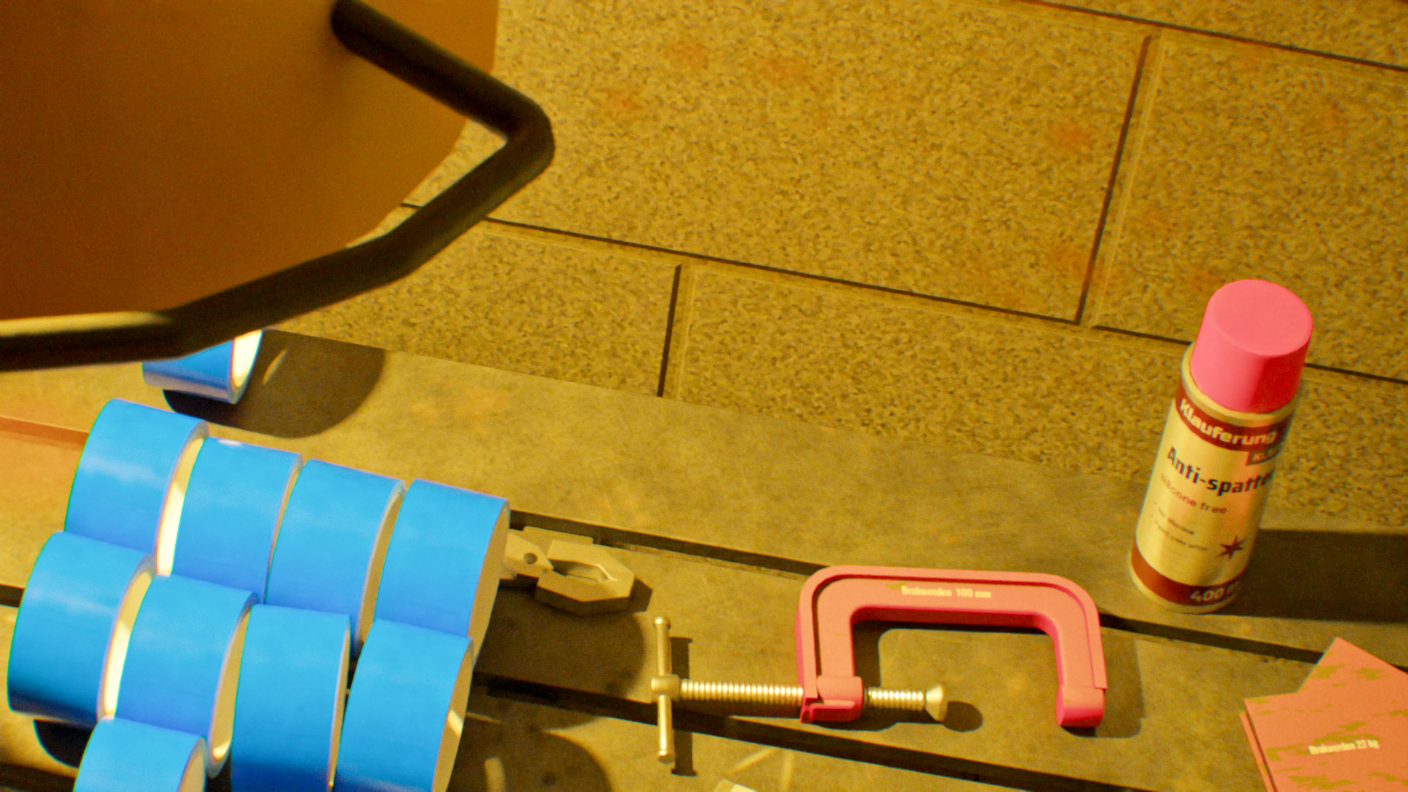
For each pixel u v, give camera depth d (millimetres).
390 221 2186
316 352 2165
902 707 2016
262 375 2149
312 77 1077
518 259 2192
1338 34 1987
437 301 2226
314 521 1955
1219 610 2099
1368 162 2046
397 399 2146
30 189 1042
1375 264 2098
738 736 2467
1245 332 1964
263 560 1955
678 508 2112
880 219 2129
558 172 2140
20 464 2085
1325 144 2042
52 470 2085
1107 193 2091
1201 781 2015
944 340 2188
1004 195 2103
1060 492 2148
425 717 1882
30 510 2063
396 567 1950
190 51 1050
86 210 1047
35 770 1945
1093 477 2159
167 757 1839
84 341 999
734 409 2253
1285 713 2035
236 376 2130
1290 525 2148
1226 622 2094
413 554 1951
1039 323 2168
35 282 1048
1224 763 2025
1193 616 2094
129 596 1977
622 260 2181
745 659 2043
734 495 2122
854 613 2051
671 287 2190
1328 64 2003
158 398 2129
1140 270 2127
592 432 2144
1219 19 1993
